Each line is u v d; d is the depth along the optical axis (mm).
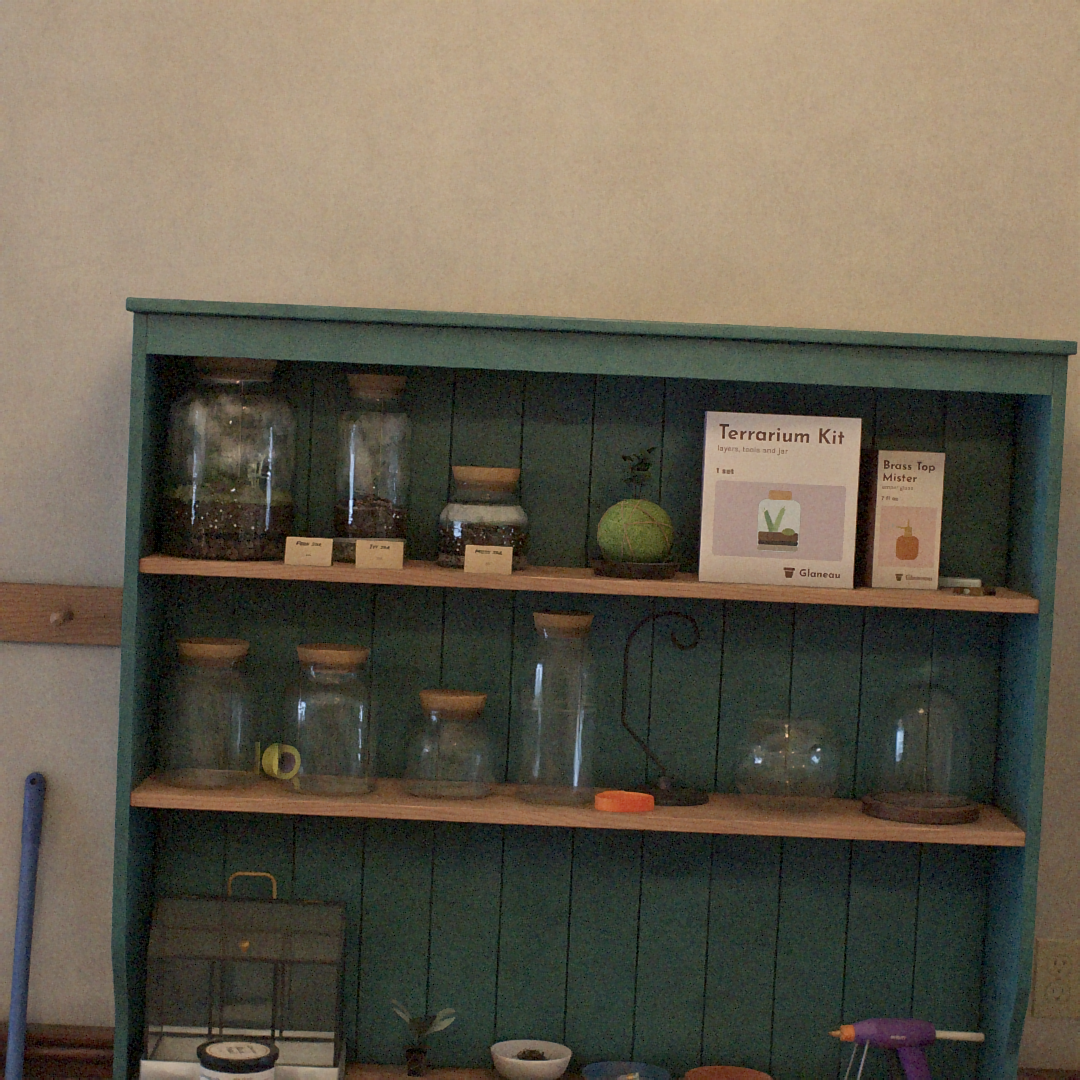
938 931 3317
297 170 3309
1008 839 3083
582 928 3317
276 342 3045
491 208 3312
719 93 3303
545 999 3322
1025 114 3305
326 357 3046
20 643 3345
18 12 3298
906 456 3147
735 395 3280
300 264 3317
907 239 3314
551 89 3303
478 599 3292
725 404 3277
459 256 3316
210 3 3297
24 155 3308
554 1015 3324
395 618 3294
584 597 3341
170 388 3264
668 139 3307
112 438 3330
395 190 3311
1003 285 3318
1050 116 3305
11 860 3362
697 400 3277
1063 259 3316
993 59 3301
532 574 3107
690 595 3066
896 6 3297
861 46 3300
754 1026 3324
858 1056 3326
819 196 3311
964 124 3305
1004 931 3188
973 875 3313
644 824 3082
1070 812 3358
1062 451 3052
